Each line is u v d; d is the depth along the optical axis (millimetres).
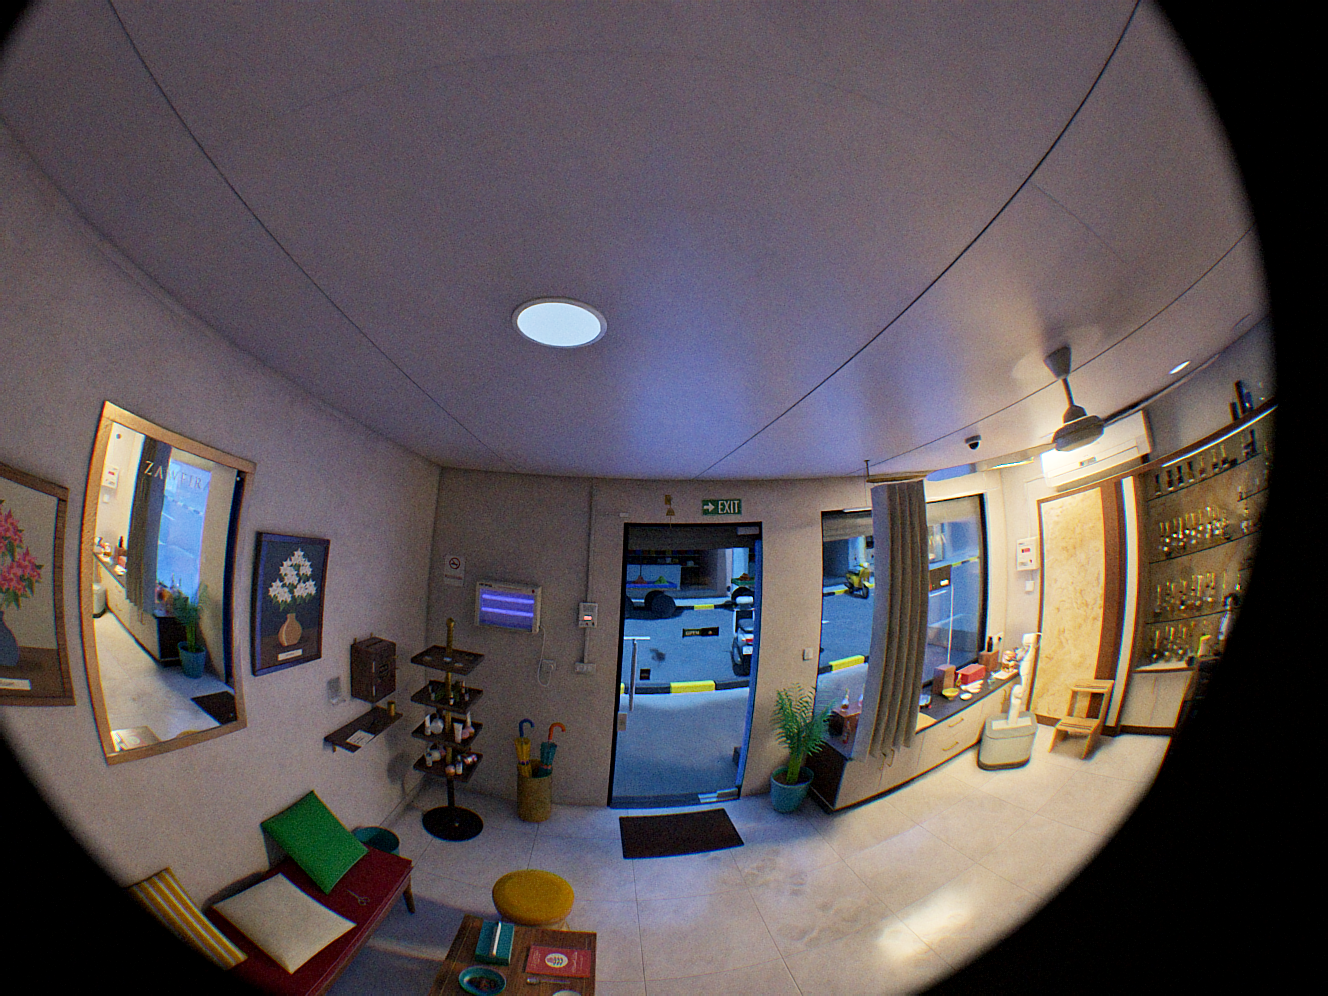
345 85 288
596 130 375
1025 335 588
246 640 784
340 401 1374
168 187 329
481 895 713
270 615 920
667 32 258
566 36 269
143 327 531
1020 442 1688
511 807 1592
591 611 2259
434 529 2510
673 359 905
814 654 2070
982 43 143
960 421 1255
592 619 2239
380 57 266
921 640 1449
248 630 809
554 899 600
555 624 2263
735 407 1192
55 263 219
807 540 2401
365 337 854
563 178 444
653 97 330
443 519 2538
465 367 1007
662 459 1972
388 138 369
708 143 378
